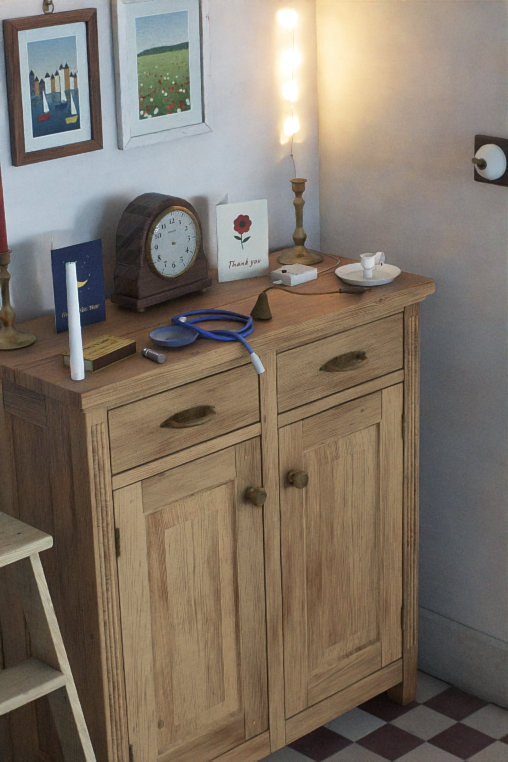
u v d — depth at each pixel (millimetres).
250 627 2987
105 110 2959
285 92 3262
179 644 2869
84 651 2787
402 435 3163
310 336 2907
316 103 3329
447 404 3280
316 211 3401
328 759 3194
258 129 3233
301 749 3230
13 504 2836
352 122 3275
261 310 2877
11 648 2965
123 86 2953
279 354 2877
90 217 2991
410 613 3311
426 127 3137
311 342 2930
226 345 2756
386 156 3231
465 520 3324
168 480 2759
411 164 3189
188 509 2815
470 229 3122
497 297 3116
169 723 2901
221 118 3159
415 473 3217
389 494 3181
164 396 2709
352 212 3338
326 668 3170
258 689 3042
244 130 3208
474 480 3278
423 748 3221
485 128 3034
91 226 2997
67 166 2928
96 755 2833
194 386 2751
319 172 3377
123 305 2948
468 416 3247
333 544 3100
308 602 3097
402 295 3039
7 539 2625
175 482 2771
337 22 3236
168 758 2914
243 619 2969
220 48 3117
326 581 3110
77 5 2863
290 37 3237
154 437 2714
